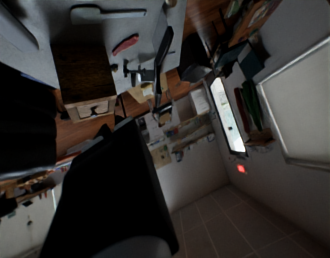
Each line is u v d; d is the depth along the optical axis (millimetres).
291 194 2243
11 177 724
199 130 4978
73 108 471
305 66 1612
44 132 894
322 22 1333
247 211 3116
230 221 3065
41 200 4845
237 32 1558
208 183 4762
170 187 4761
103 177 75
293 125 1942
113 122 4094
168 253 64
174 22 599
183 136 4691
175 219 4197
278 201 2588
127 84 889
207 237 2942
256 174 3020
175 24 612
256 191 3225
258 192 3154
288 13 1561
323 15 1316
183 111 5035
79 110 509
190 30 1957
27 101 810
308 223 2122
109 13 439
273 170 2465
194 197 4713
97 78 501
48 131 921
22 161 748
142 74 750
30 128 814
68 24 426
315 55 1505
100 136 135
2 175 679
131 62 711
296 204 2213
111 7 433
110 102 553
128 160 89
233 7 1686
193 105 4745
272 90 2102
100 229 65
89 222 69
